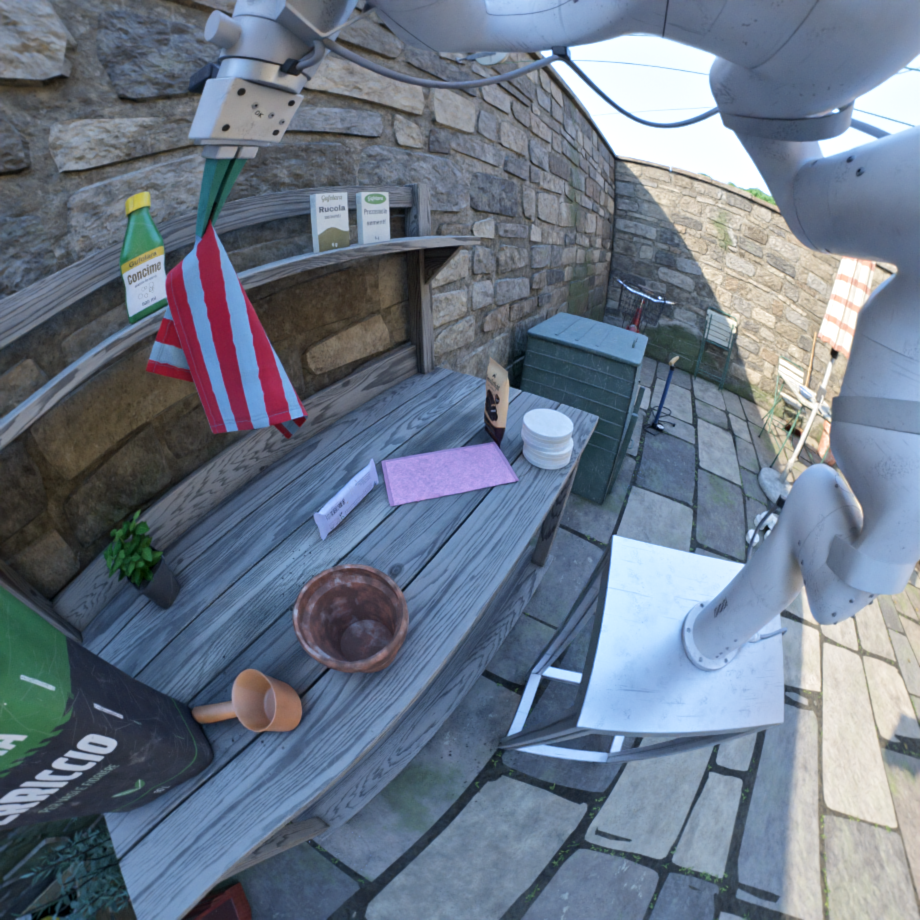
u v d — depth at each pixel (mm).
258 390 244
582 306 2574
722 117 77
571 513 1678
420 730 721
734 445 2148
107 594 337
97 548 345
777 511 1536
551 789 661
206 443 551
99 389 303
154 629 338
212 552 485
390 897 285
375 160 563
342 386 778
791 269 1617
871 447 83
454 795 674
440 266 774
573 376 1476
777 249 1625
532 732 507
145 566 329
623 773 649
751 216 1632
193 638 350
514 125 874
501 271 1267
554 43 71
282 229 503
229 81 58
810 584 142
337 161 489
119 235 213
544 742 447
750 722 199
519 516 566
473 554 508
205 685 296
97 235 176
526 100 806
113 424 349
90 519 322
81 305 213
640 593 425
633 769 651
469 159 813
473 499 599
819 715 412
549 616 1242
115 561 288
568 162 1411
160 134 155
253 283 348
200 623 374
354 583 377
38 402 126
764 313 2203
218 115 75
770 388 2577
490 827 552
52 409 216
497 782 712
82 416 281
